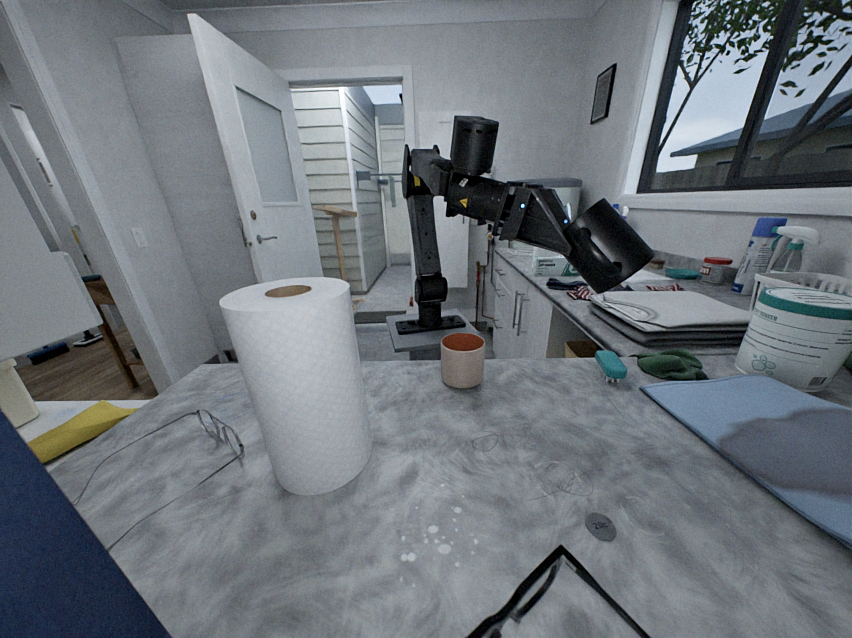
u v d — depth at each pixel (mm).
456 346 580
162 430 458
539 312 1247
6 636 108
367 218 4425
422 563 281
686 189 1397
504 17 2047
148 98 1774
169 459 405
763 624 235
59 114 1444
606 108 1871
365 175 3821
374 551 291
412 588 263
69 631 137
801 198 886
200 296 2286
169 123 1823
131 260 1786
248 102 1791
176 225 2079
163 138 1855
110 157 1682
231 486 363
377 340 2844
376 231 5047
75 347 2876
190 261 2179
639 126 1617
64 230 2850
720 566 272
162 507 308
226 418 480
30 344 402
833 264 828
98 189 1603
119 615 177
